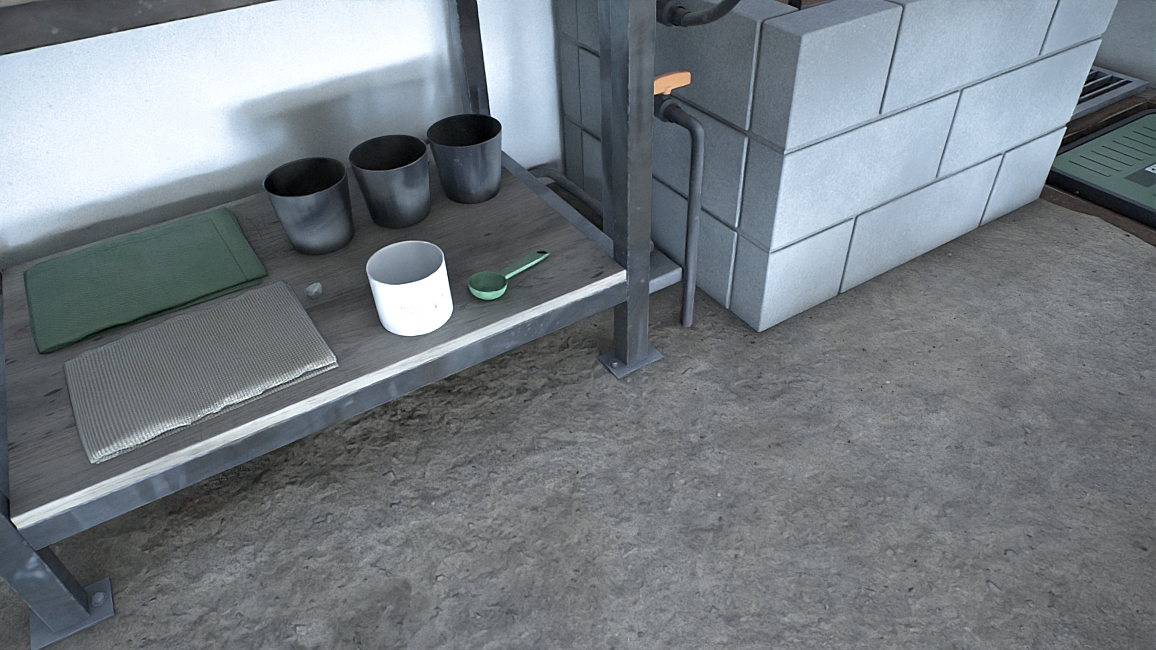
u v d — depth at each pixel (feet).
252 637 2.951
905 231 4.426
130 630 2.997
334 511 3.394
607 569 3.108
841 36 3.270
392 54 4.459
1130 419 3.598
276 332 3.306
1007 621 2.864
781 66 3.316
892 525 3.209
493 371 4.052
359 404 3.171
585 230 3.976
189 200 4.298
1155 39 6.219
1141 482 3.321
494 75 4.878
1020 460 3.441
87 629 3.009
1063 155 5.485
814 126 3.495
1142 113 5.922
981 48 3.852
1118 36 6.439
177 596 3.103
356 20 4.251
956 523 3.202
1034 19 3.960
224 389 3.030
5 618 3.063
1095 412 3.641
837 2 3.446
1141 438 3.508
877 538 3.164
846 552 3.119
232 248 3.838
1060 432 3.556
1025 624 2.853
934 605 2.926
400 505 3.403
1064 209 5.005
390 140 4.005
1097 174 5.261
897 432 3.600
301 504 3.432
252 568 3.188
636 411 3.780
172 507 3.453
